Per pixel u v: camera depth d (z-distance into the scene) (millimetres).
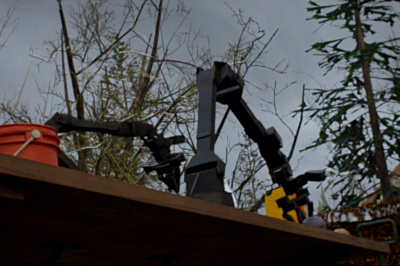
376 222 4094
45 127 1663
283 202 2211
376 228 8083
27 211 1327
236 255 2196
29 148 1624
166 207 1426
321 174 2215
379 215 7789
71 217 1418
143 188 1368
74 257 1894
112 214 1433
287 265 2414
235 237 1870
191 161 1986
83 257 1911
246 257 2265
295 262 2403
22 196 1140
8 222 1399
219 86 2133
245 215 1696
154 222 1559
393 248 7708
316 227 2048
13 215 1346
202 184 1940
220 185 1928
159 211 1455
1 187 1106
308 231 1992
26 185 1152
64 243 1682
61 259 1903
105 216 1444
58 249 1690
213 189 1920
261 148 2246
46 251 1760
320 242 2127
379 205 7876
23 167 1109
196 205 1518
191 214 1520
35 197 1233
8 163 1084
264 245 2061
